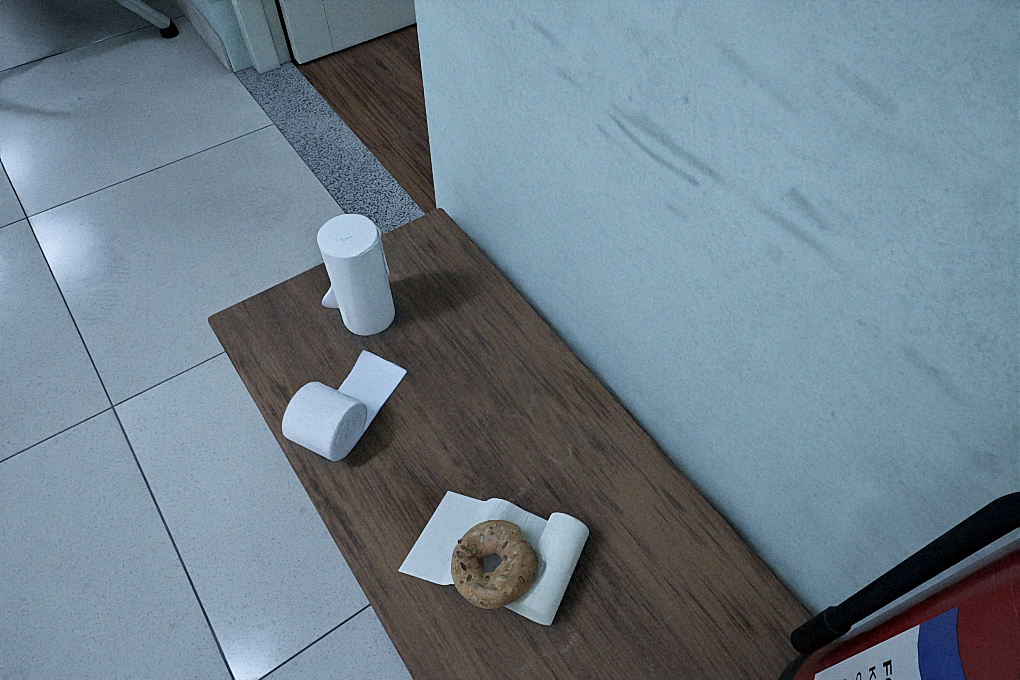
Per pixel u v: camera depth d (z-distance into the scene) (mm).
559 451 804
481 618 698
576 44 612
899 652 409
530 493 774
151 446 1279
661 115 564
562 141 705
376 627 1107
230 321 900
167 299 1471
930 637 380
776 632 696
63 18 2046
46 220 1592
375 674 1069
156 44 1985
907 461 523
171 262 1529
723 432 716
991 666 327
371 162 1725
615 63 581
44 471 1248
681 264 638
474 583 662
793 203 494
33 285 1485
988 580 349
